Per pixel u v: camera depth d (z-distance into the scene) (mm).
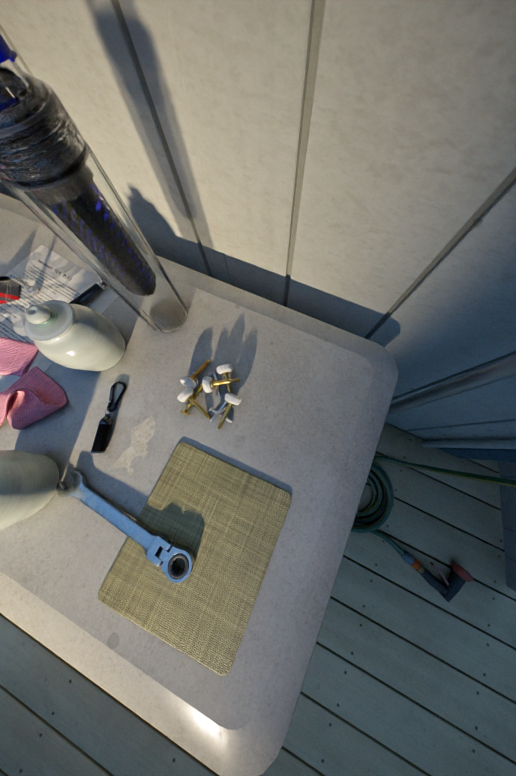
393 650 656
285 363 313
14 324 333
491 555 727
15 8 221
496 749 594
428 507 771
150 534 242
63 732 607
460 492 785
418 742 599
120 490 264
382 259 284
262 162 246
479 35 133
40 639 228
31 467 234
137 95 242
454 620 677
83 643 223
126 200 396
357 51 157
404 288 308
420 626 673
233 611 227
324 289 376
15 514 219
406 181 207
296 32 161
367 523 734
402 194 217
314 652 656
